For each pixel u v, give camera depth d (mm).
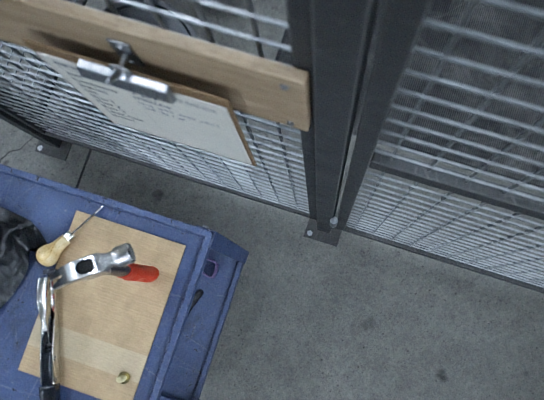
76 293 1168
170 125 866
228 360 1867
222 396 1854
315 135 784
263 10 2008
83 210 1193
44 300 1117
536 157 1889
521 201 850
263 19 530
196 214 1932
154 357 1148
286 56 1978
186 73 677
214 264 1707
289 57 1977
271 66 594
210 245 1160
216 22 2012
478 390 1814
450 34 1956
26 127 1753
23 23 689
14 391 1155
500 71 487
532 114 1907
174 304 1159
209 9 2019
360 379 1838
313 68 554
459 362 1828
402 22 433
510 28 1947
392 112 1934
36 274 1182
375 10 476
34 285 1179
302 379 1847
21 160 1988
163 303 1156
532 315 1833
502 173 1889
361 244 1890
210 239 1157
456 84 539
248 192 1759
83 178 1968
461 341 1835
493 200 861
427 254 1732
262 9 2009
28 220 1188
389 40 468
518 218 964
